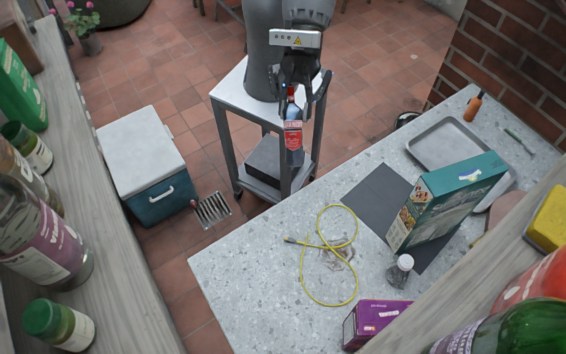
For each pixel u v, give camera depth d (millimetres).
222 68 2710
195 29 3036
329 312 798
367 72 2682
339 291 827
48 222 359
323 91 631
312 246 890
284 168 1450
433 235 865
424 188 662
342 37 2956
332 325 781
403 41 2931
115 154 1732
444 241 900
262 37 1098
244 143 2260
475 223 930
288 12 609
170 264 1782
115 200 517
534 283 308
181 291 1700
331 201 973
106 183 533
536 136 1120
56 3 3437
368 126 2348
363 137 2290
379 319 590
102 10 2867
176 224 1917
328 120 2381
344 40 2930
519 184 1005
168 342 400
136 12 3057
